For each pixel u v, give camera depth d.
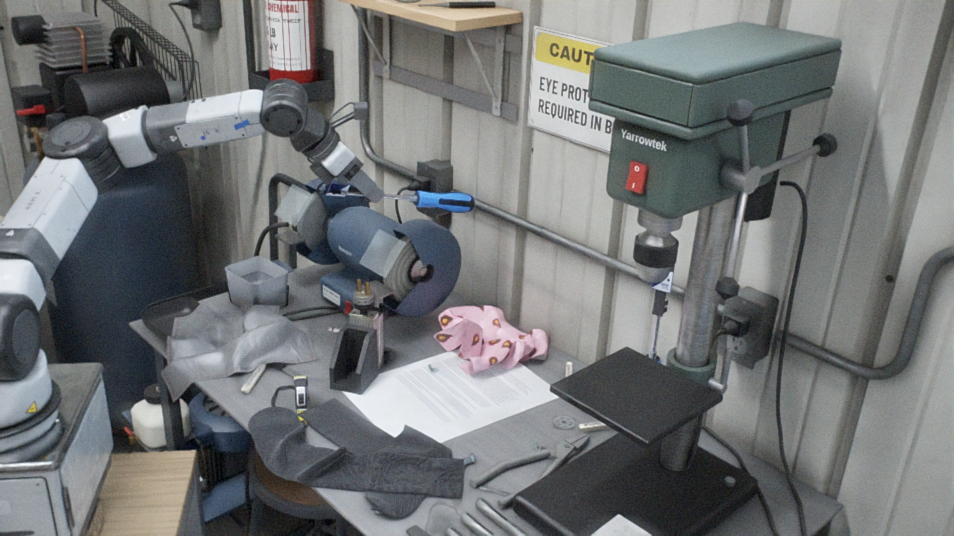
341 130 2.143
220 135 1.468
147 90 2.259
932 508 1.294
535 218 1.733
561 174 1.653
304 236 1.919
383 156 2.076
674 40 1.102
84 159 1.415
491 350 1.724
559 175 1.655
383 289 1.707
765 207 1.237
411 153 1.966
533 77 1.630
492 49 1.695
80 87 2.172
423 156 1.937
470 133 1.805
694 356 1.302
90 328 2.449
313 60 2.068
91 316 2.432
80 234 2.327
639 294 1.590
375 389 1.622
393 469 1.412
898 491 1.328
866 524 1.380
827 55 1.128
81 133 1.428
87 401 1.349
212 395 1.588
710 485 1.364
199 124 1.451
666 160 1.039
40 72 2.431
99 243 2.342
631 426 1.172
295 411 1.554
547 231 1.695
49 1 2.535
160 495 1.513
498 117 1.733
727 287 1.079
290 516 2.557
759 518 1.355
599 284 1.655
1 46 2.495
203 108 1.458
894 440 1.308
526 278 1.799
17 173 2.636
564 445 1.473
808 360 1.376
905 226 1.231
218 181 2.701
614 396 1.233
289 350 1.715
